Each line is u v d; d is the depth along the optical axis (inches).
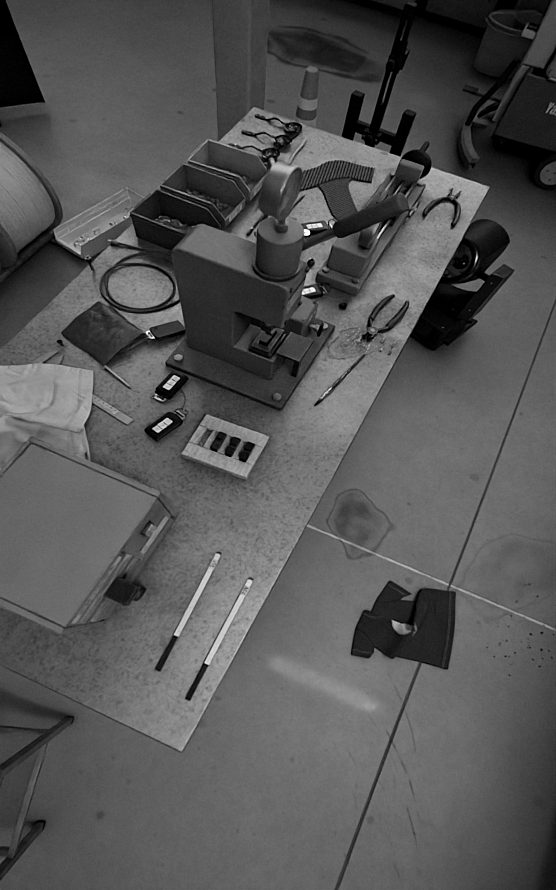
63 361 34.64
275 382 34.62
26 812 43.59
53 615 20.42
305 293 38.65
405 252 42.29
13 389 32.73
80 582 21.08
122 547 21.95
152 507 23.16
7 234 66.70
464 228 44.30
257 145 46.98
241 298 26.64
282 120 49.02
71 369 34.20
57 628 20.22
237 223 42.11
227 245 25.19
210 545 29.87
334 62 113.35
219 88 68.57
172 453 32.28
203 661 27.04
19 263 77.24
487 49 112.12
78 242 82.40
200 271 25.85
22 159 65.77
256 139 47.36
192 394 34.34
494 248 63.52
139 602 28.10
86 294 37.40
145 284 38.31
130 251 39.68
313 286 38.95
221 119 72.91
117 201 84.30
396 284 40.55
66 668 26.33
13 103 93.38
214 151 43.06
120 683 26.23
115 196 83.27
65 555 21.52
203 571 29.16
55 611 20.50
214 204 42.22
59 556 21.48
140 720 25.57
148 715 25.70
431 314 74.62
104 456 31.79
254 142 47.14
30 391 33.09
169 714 25.80
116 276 38.42
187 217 40.36
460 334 76.79
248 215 42.66
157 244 39.97
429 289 40.62
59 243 80.41
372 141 80.80
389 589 61.60
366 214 23.73
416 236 43.30
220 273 25.29
